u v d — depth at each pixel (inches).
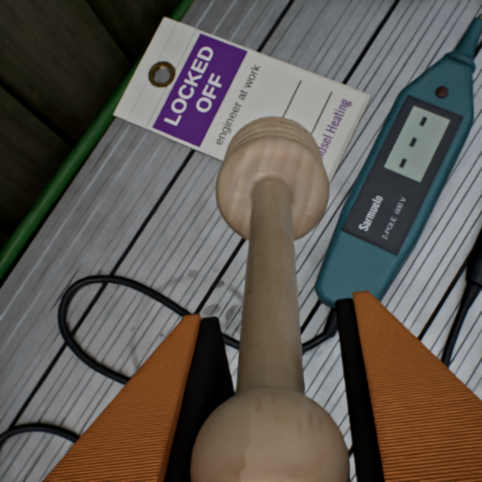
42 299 18.28
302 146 5.04
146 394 2.63
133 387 2.69
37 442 17.54
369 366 2.53
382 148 16.38
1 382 17.95
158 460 2.25
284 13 18.99
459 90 16.39
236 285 17.46
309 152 5.05
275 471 1.97
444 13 18.05
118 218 18.38
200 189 18.17
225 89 18.48
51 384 17.78
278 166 5.04
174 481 2.21
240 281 17.46
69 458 2.35
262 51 18.66
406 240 15.90
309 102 18.02
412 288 16.80
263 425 2.04
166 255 17.91
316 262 17.30
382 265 15.87
